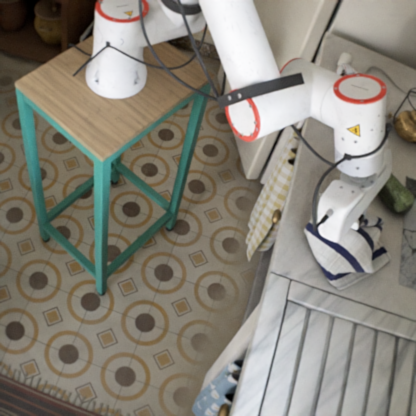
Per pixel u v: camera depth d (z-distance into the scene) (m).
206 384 1.485
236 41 0.693
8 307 1.587
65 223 1.805
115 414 1.482
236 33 0.690
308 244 0.937
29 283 1.651
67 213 1.828
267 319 0.839
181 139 2.128
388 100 1.221
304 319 0.866
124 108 1.130
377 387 0.815
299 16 1.420
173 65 1.239
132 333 1.641
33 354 1.524
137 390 1.541
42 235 1.707
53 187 1.874
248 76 0.703
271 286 0.874
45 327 1.583
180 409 1.536
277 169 1.557
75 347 1.571
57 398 1.461
